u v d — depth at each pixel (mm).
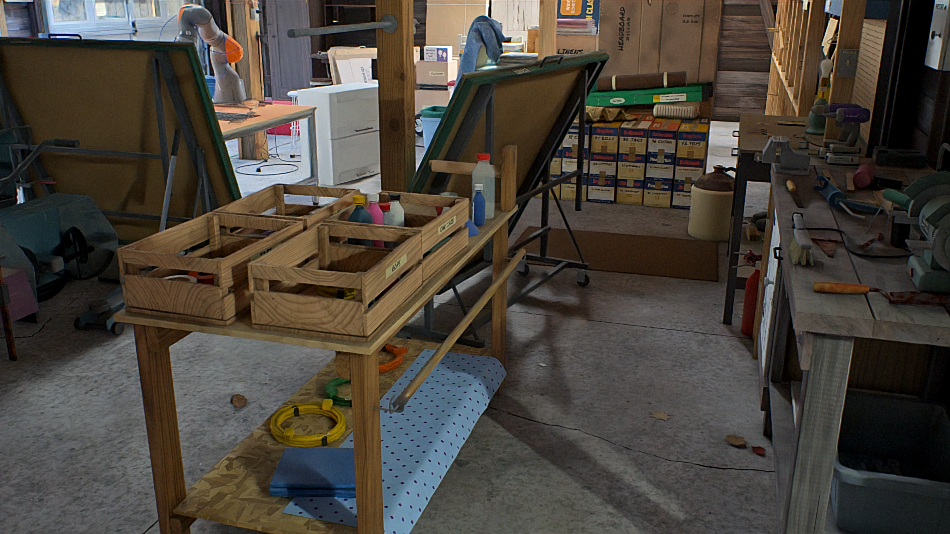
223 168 4758
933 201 2111
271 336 2085
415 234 2323
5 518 2668
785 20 8246
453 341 2525
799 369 3151
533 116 4155
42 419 3273
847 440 2631
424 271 2422
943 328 1852
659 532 2625
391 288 2190
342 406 3031
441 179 3578
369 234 2390
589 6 9095
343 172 7181
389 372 3300
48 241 4652
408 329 3841
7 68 4784
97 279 4819
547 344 3994
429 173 3420
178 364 3754
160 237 2317
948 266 1946
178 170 4909
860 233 2549
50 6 9088
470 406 3072
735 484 2881
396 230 2364
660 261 5188
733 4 10307
